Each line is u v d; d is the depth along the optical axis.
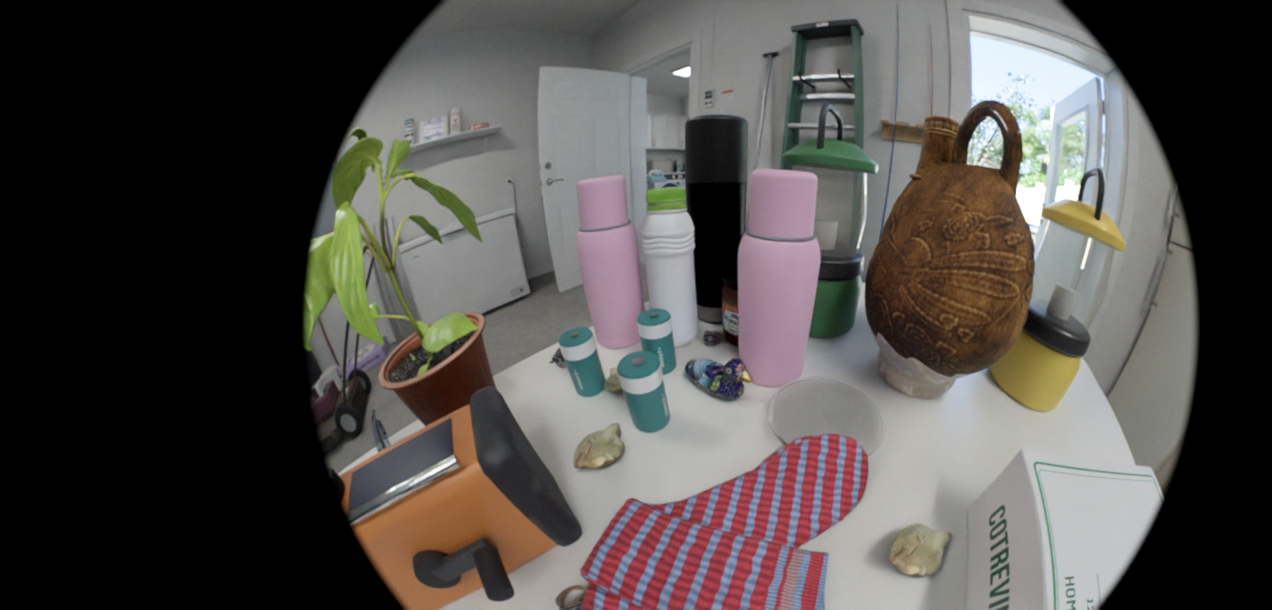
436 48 0.711
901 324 0.212
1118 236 0.115
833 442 0.188
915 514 0.153
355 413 0.542
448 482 0.067
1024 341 0.228
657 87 4.162
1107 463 0.080
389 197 1.047
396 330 1.344
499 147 1.860
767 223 0.209
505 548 0.089
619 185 0.253
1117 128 0.413
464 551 0.063
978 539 0.115
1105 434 0.161
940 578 0.109
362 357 0.958
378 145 0.058
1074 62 0.436
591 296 0.286
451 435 0.084
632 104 2.222
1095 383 0.243
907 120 1.143
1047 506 0.078
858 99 1.123
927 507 0.156
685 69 3.279
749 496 0.167
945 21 0.725
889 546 0.136
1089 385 0.242
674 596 0.102
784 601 0.107
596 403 0.240
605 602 0.091
